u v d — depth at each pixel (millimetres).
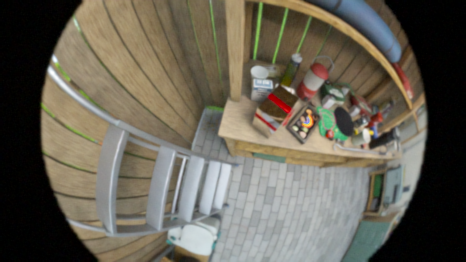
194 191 556
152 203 336
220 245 841
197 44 678
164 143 392
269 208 1032
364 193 868
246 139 487
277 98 385
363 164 1004
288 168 1204
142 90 470
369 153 410
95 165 217
